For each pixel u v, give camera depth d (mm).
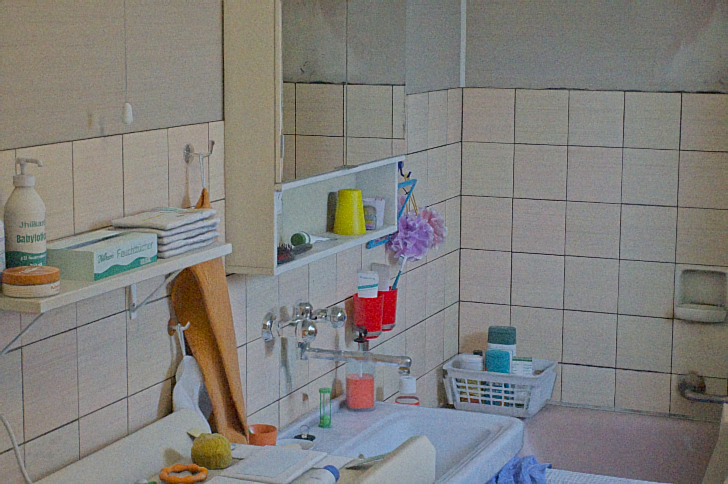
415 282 3913
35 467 2338
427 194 3959
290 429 3181
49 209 2329
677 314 3986
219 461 2491
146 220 2432
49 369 2357
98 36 2438
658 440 4028
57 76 2336
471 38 4147
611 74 4012
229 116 2848
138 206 2579
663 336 4052
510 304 4207
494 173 4170
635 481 3467
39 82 2292
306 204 3220
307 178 2933
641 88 3986
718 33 3889
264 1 2787
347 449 3133
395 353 3807
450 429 3345
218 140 2838
